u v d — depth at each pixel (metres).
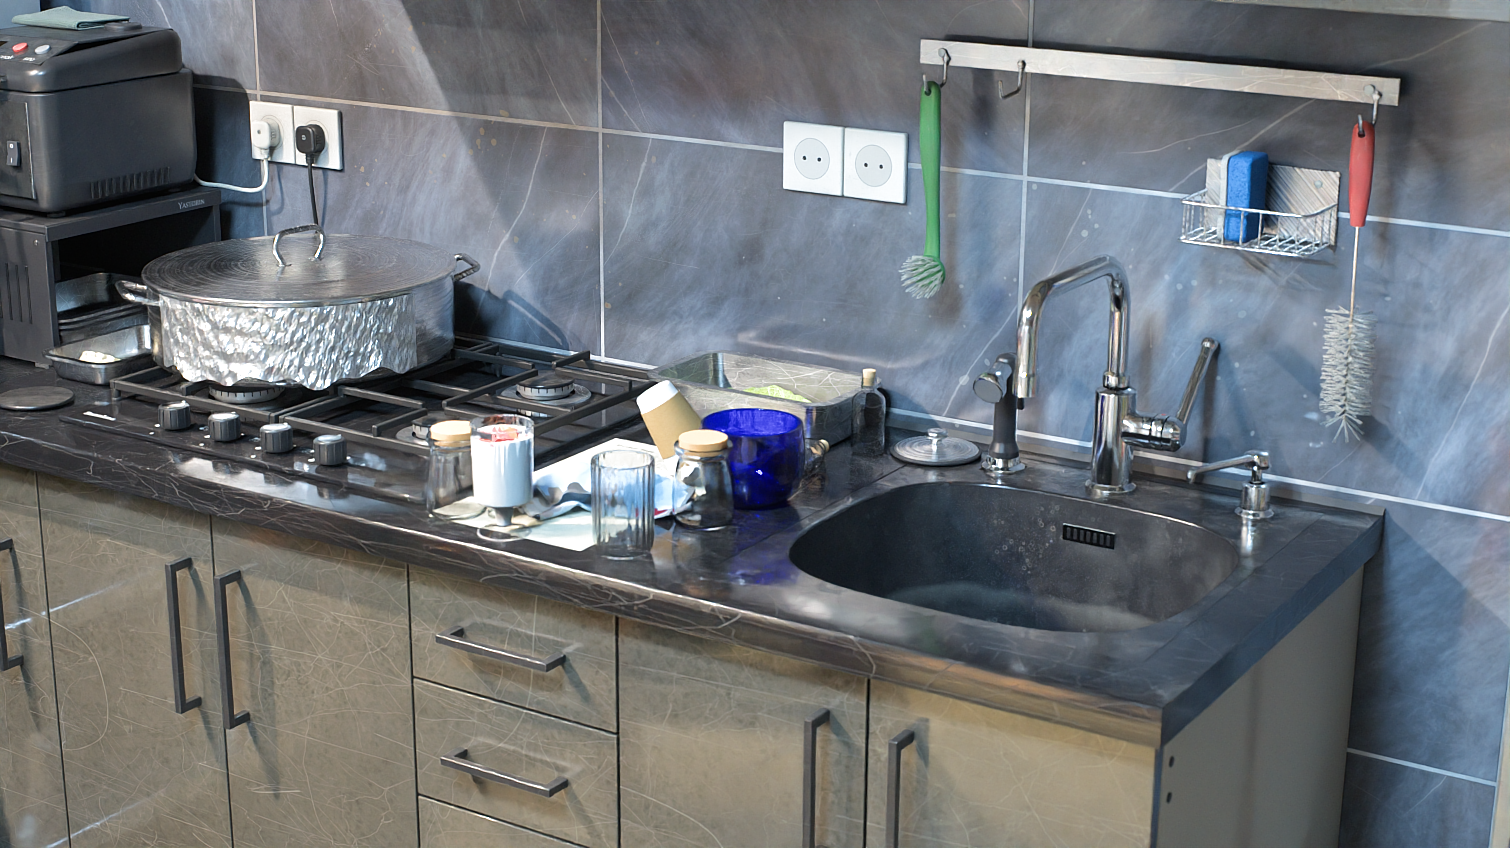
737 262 2.855
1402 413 2.433
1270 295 2.483
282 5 3.167
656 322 2.946
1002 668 2.046
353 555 2.504
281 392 2.879
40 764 2.908
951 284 2.696
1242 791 2.247
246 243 3.024
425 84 3.061
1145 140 2.518
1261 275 2.483
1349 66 2.374
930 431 2.661
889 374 2.773
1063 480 2.578
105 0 3.357
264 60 3.211
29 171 2.991
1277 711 2.303
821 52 2.716
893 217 2.717
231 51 3.241
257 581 2.599
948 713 2.125
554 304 3.031
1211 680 2.060
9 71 2.972
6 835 2.986
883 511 2.540
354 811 2.603
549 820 2.439
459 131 3.048
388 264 2.891
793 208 2.791
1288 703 2.332
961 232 2.672
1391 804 2.548
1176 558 2.460
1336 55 2.378
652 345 2.958
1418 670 2.493
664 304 2.932
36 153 2.982
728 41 2.783
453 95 3.039
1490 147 2.314
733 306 2.874
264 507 2.512
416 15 3.041
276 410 2.801
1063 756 2.068
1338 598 2.426
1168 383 2.574
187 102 3.168
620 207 2.933
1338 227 2.422
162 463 2.616
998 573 2.583
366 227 3.181
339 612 2.537
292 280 2.800
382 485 2.518
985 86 2.609
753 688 2.244
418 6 3.035
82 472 2.667
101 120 3.041
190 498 2.575
